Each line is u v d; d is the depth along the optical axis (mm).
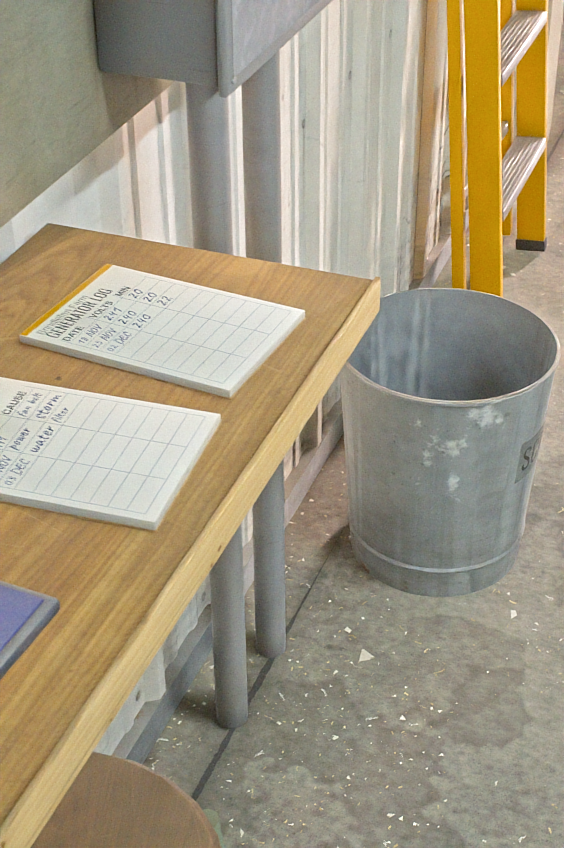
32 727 899
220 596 1986
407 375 2476
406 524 2289
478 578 2363
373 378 2441
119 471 1106
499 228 2899
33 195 1408
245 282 1372
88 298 1331
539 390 2175
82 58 1445
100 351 1253
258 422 1176
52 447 1134
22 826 846
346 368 2218
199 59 1429
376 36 2521
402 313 2409
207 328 1283
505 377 2427
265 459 1146
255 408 1193
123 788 1272
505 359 2412
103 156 1604
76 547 1046
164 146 1761
